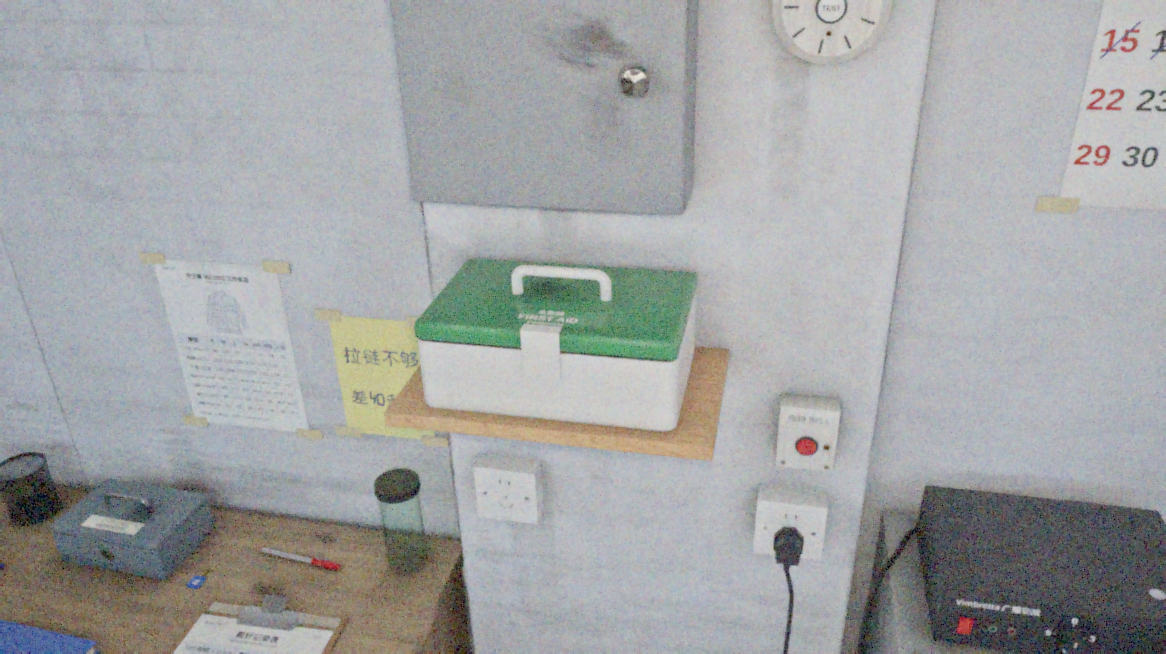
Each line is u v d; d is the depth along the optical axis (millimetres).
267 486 1550
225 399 1478
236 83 1213
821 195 981
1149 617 976
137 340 1464
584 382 928
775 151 971
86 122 1295
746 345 1085
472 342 937
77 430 1593
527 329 914
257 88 1209
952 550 1076
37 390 1570
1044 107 1001
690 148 950
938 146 1045
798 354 1074
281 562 1450
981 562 1057
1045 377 1144
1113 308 1085
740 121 964
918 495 1265
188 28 1192
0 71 1288
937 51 1000
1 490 1523
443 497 1469
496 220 1084
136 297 1423
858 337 1047
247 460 1532
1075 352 1120
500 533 1314
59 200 1370
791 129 956
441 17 894
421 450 1434
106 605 1377
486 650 1436
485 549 1336
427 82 928
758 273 1039
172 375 1482
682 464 1185
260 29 1169
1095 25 954
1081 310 1095
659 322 926
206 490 1589
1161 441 1148
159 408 1523
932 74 1012
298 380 1424
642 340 894
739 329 1077
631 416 934
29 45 1258
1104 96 981
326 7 1136
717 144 981
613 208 945
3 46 1268
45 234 1406
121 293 1426
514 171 952
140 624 1340
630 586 1304
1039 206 1049
